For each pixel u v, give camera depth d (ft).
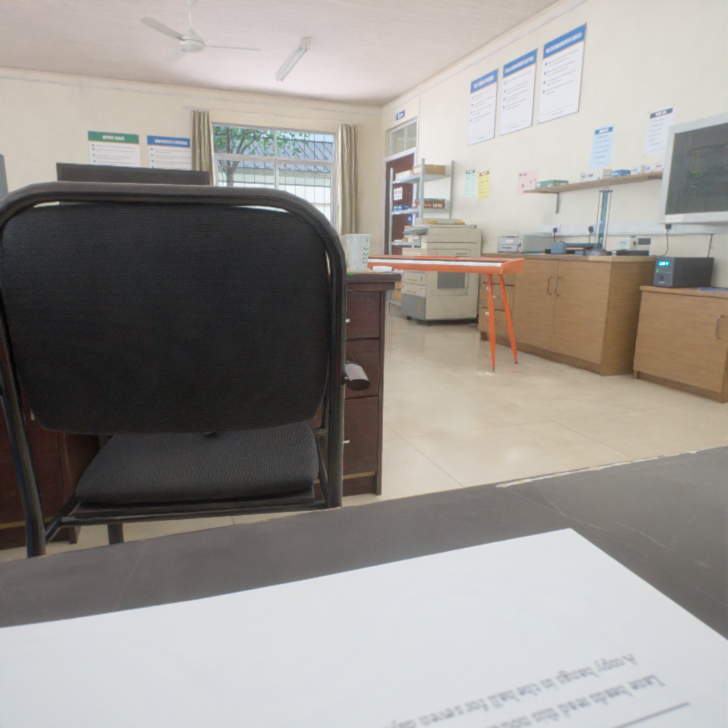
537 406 9.520
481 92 18.587
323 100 25.569
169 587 0.436
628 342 11.833
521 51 16.534
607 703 0.323
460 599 0.416
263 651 0.363
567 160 15.000
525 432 8.177
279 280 2.446
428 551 0.491
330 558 0.478
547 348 13.263
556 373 12.031
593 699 0.326
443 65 20.437
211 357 2.514
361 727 0.307
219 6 15.587
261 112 24.767
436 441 7.757
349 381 2.647
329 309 2.582
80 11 16.049
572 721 0.311
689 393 10.492
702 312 9.974
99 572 0.455
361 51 19.059
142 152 23.434
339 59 19.905
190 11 15.017
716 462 0.704
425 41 18.064
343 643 0.371
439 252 18.423
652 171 11.893
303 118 25.079
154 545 0.496
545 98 15.628
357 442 5.815
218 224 2.332
